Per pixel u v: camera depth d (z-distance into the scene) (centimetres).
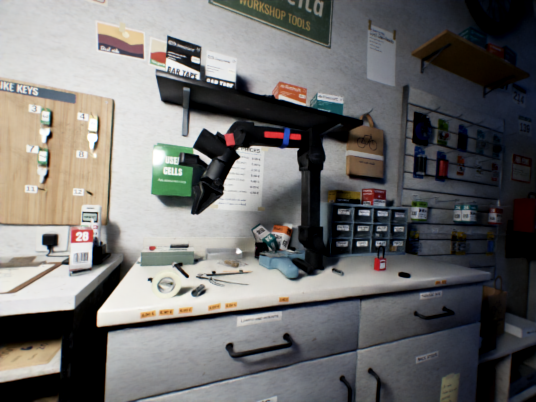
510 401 129.4
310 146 70.8
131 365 43.9
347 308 63.1
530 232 169.2
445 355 79.9
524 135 188.4
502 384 126.1
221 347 50.3
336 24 116.8
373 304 66.7
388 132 132.1
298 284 60.6
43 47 74.7
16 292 45.8
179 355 47.1
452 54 134.5
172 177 80.6
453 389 82.1
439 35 122.0
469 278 81.2
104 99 79.8
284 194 108.5
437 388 78.7
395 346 70.5
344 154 120.9
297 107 87.6
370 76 125.7
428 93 143.8
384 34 128.8
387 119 131.6
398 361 71.2
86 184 78.5
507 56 148.6
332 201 106.8
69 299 45.9
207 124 94.5
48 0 74.8
